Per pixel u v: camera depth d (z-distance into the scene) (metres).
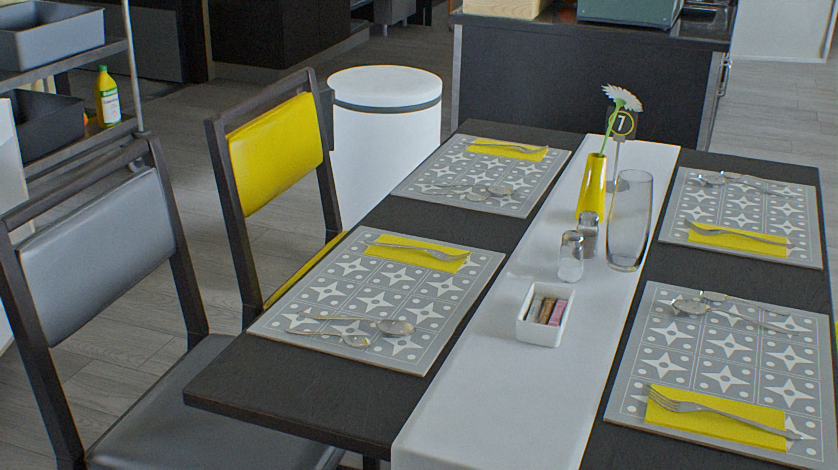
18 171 2.422
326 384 1.123
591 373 1.156
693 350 1.204
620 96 1.518
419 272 1.391
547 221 1.584
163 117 4.387
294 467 1.403
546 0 3.367
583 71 3.185
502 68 3.292
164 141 4.074
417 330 1.235
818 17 5.574
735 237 1.527
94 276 1.461
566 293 1.294
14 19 3.424
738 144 4.216
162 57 4.850
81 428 2.188
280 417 1.065
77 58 3.200
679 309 1.280
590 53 3.149
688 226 1.536
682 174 1.799
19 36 3.018
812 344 1.225
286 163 1.966
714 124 4.484
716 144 4.208
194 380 1.124
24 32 3.030
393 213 1.604
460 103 3.412
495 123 2.083
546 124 3.320
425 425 1.049
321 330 1.230
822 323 1.277
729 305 1.318
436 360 1.178
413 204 1.643
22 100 3.491
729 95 4.963
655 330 1.249
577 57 3.172
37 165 3.106
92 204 1.464
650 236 1.537
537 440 1.029
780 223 1.591
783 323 1.274
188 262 1.731
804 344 1.224
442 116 4.499
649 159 1.884
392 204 1.641
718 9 3.492
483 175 1.769
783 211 1.640
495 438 1.032
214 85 4.910
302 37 4.969
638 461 1.002
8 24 3.399
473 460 0.995
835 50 6.011
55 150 3.288
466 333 1.238
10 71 3.097
